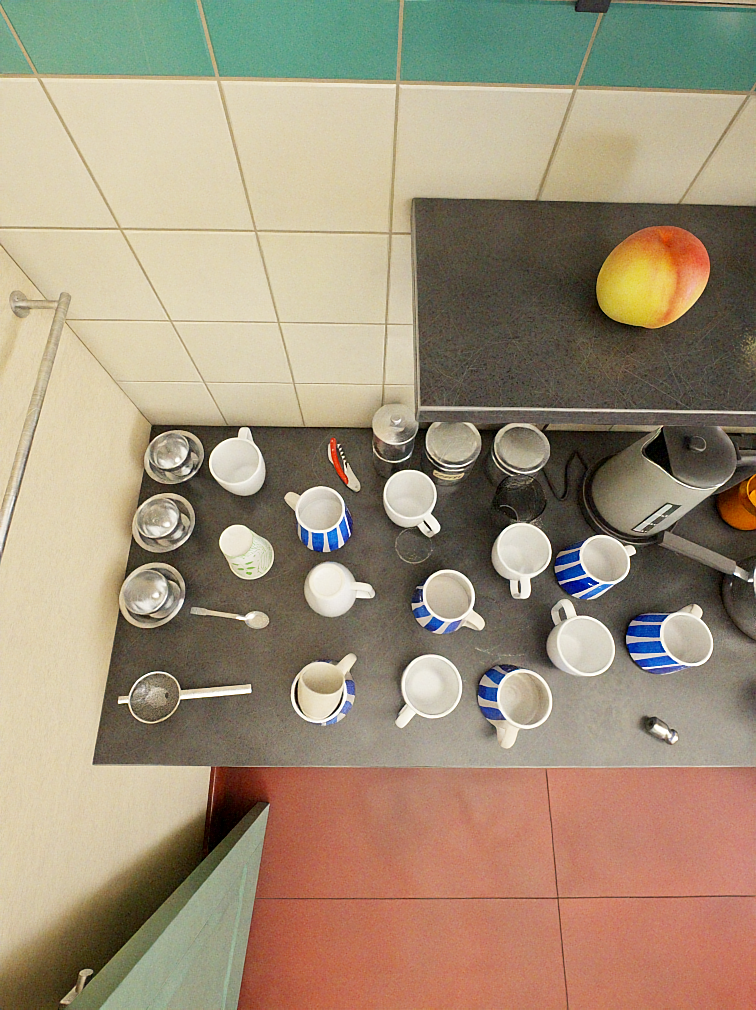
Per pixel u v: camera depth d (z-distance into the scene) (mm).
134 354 762
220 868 980
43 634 657
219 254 582
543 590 878
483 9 367
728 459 725
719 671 837
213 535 901
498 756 788
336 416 937
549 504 933
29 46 389
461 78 410
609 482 849
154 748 783
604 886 1418
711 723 809
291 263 595
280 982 1332
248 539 792
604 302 435
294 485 937
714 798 1498
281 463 952
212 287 631
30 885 633
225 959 1121
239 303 658
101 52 394
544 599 873
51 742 675
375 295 643
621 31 379
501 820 1470
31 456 630
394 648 841
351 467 951
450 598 863
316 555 892
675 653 838
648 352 450
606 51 391
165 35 383
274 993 1324
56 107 433
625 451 835
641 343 453
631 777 1514
